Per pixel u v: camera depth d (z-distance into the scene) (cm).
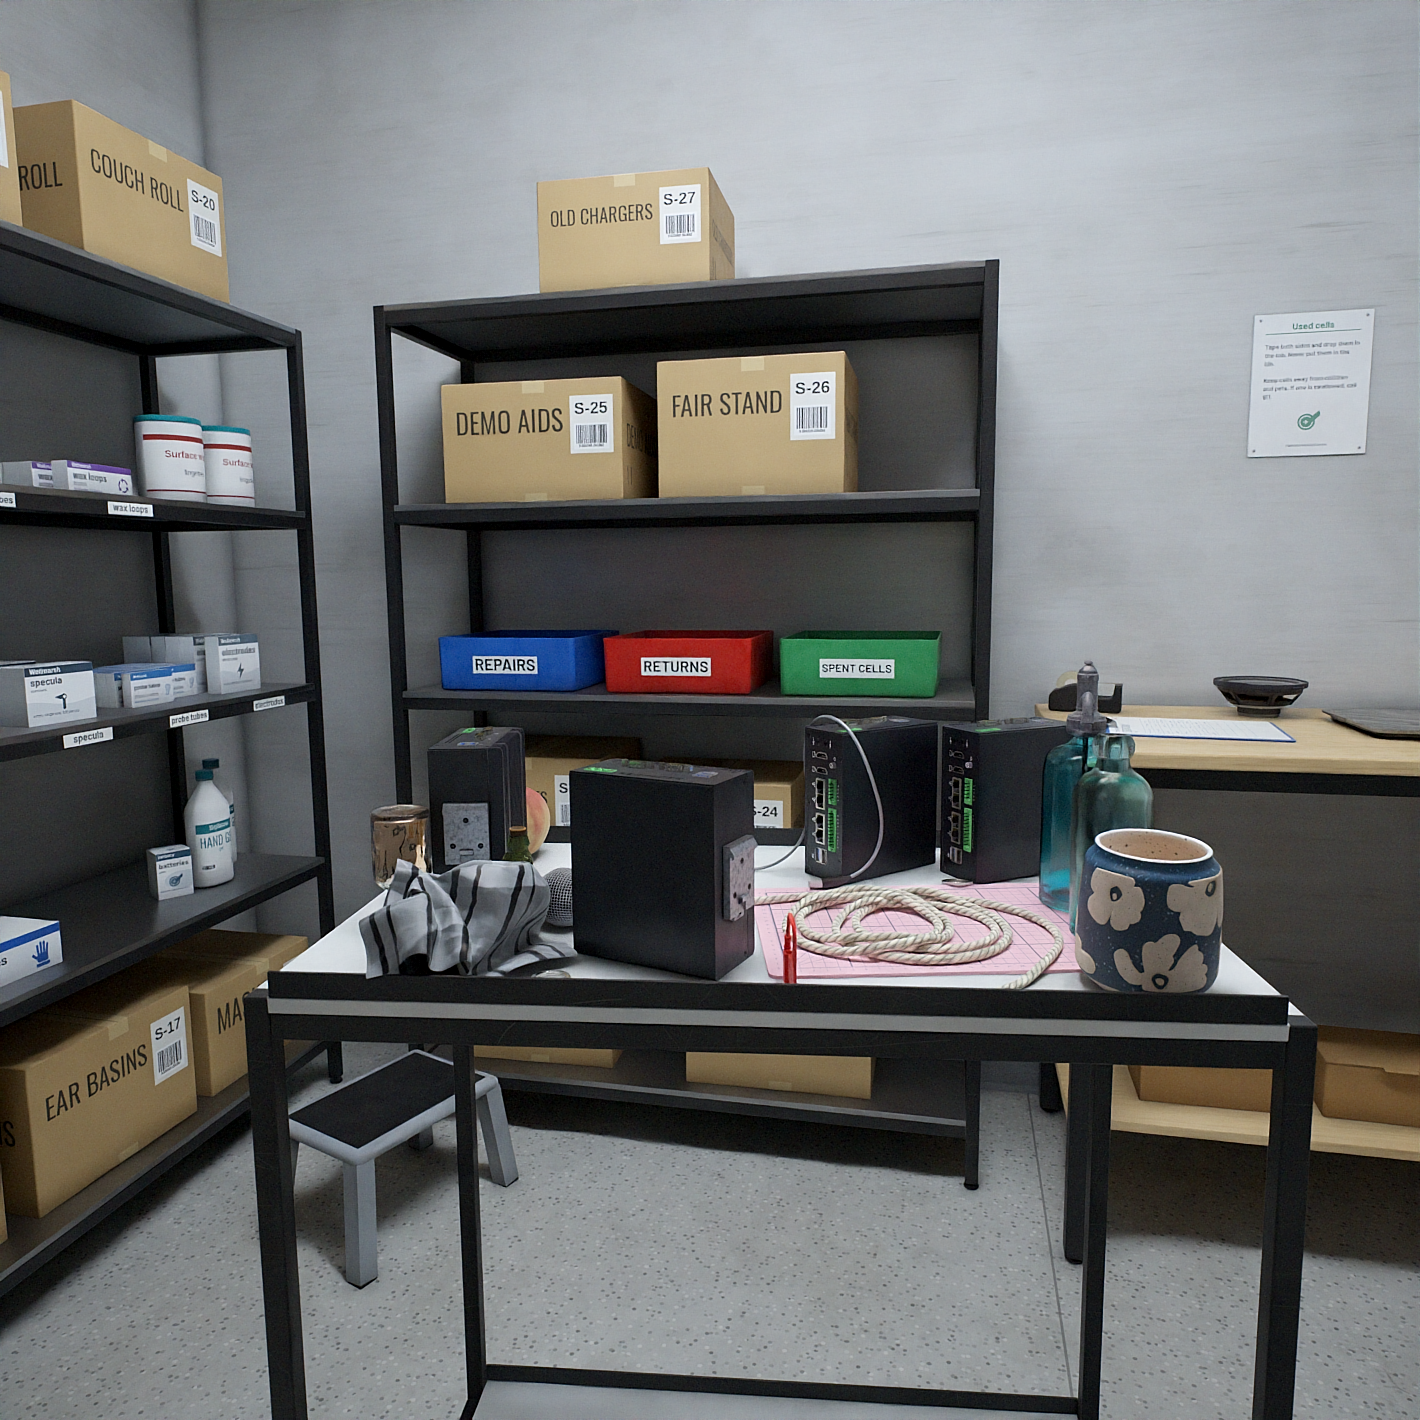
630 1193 200.0
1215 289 209.2
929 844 107.6
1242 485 212.4
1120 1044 70.3
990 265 179.1
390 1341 161.8
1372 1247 181.9
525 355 238.4
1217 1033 69.7
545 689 210.8
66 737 167.3
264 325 213.5
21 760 207.5
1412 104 197.8
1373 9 197.4
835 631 227.5
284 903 276.3
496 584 251.7
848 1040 71.9
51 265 165.2
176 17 244.9
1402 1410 146.6
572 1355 158.5
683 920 78.2
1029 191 214.6
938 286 182.3
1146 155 209.0
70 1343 162.0
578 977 78.7
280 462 260.7
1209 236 208.2
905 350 223.9
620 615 245.6
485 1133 201.8
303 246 252.2
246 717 271.9
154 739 242.2
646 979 78.2
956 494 185.0
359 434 254.9
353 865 270.2
